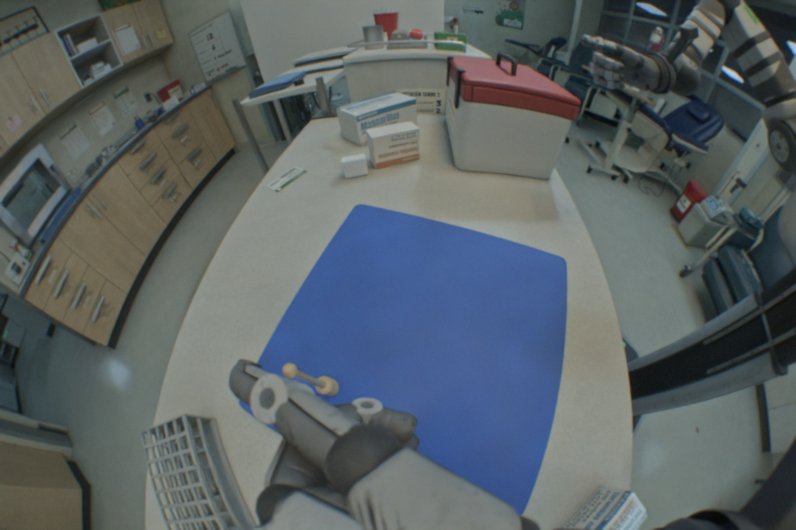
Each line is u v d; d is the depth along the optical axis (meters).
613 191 1.548
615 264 1.158
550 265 0.324
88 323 0.784
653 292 1.020
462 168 0.454
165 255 1.474
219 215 1.641
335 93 3.112
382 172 0.472
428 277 0.327
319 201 0.436
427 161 0.486
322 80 0.602
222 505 0.165
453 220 0.386
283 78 0.695
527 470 0.186
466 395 0.242
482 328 0.283
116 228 1.018
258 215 0.433
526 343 0.267
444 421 0.229
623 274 1.115
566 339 0.265
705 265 0.789
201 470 0.169
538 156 0.397
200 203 1.793
